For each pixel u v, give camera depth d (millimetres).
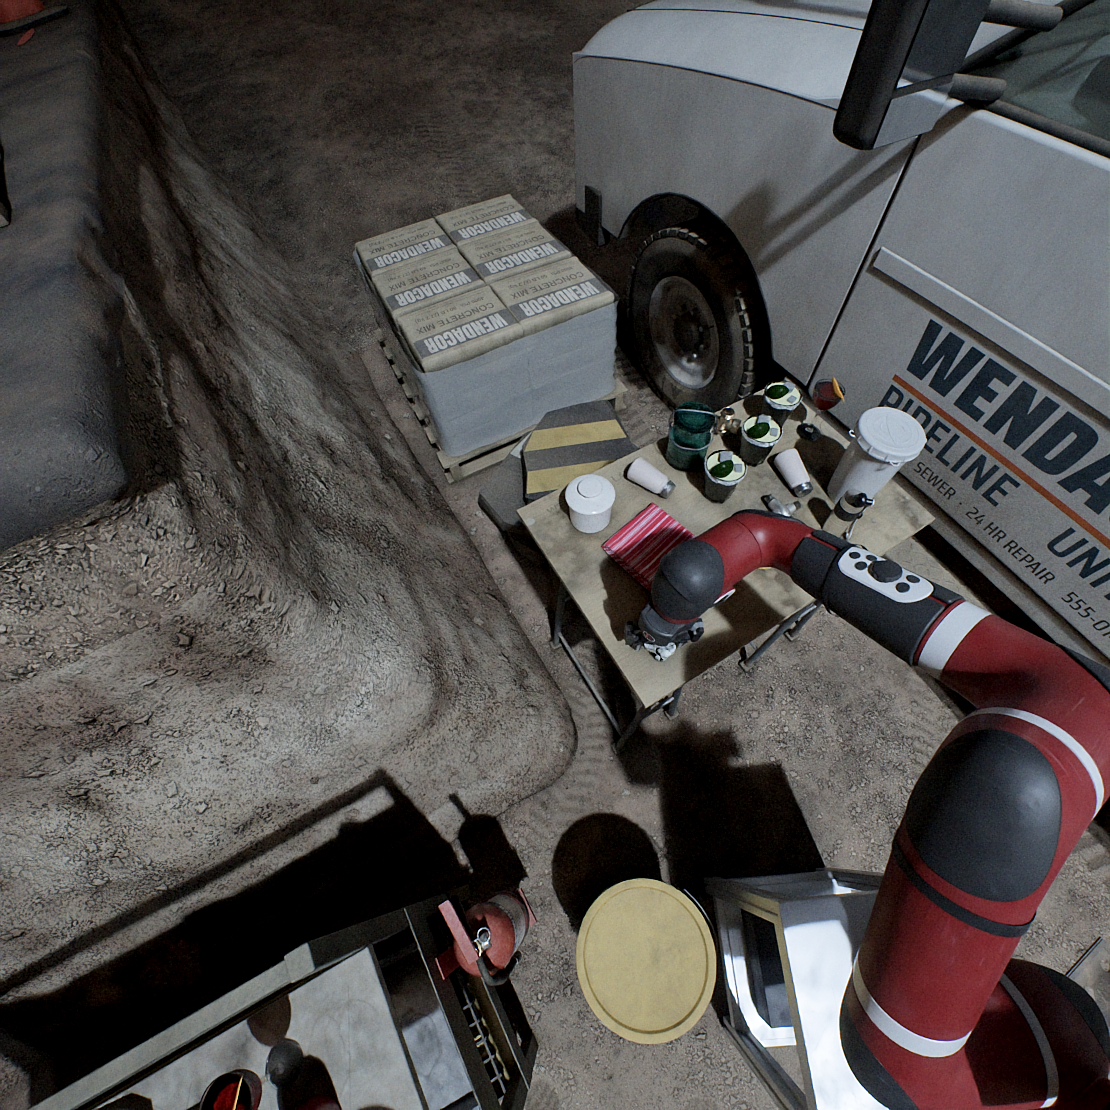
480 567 1937
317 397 1875
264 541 974
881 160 1051
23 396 627
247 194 3193
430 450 2329
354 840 1357
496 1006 1116
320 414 1791
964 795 356
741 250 1659
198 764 1084
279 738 1156
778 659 1746
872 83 738
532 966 1352
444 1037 1078
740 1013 1161
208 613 866
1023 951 1284
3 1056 1225
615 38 1590
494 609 1796
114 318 847
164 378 943
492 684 1519
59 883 1101
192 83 3545
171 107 3236
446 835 1491
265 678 1070
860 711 1640
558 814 1546
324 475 1547
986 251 959
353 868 1390
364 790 1327
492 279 1974
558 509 1138
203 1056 671
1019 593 1240
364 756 1279
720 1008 1279
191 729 1036
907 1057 439
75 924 1162
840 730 1614
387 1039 675
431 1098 1025
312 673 1126
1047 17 726
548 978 1336
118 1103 647
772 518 682
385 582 1424
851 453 996
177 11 3839
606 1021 1004
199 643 892
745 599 1003
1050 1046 459
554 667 1783
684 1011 1009
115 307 869
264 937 1375
